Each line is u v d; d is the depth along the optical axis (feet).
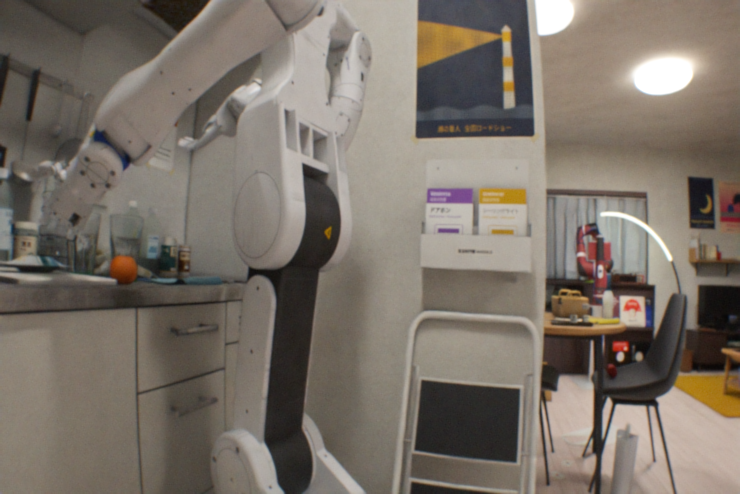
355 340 4.248
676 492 4.782
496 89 3.949
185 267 4.735
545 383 5.953
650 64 8.522
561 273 15.236
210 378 2.980
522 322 3.674
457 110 4.062
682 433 7.094
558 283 13.716
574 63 9.298
